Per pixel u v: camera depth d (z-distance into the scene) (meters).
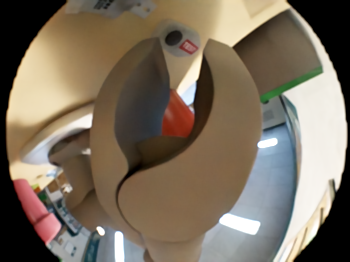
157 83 0.062
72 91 0.052
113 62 0.064
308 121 0.161
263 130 3.516
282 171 1.322
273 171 1.578
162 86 0.073
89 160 0.111
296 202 0.274
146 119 0.065
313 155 0.121
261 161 2.232
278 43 0.058
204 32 0.075
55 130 0.051
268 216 0.798
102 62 0.055
